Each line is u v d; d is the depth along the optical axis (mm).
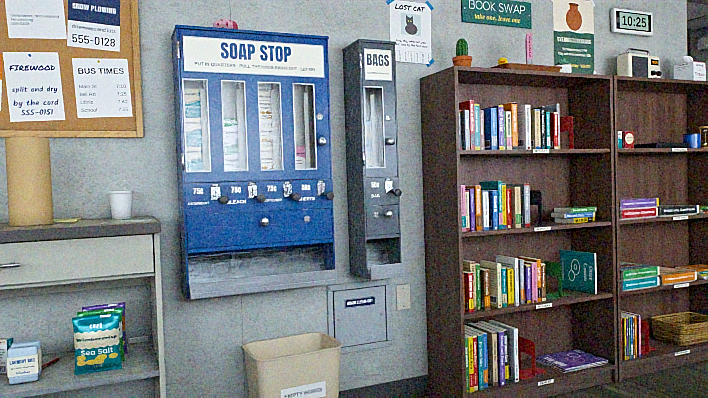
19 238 1608
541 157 2873
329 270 2221
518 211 2524
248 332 2309
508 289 2513
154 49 2148
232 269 2216
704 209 3023
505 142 2511
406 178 2589
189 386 2220
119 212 1986
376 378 2545
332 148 2442
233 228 2099
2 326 1965
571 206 2948
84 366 1782
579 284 2793
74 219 1930
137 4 2103
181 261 2180
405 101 2580
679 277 2909
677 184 3274
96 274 1708
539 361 2797
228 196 2090
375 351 2540
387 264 2323
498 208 2489
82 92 2041
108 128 2078
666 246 3247
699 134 3001
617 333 2742
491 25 2762
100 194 2082
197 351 2230
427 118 2556
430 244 2578
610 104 2690
